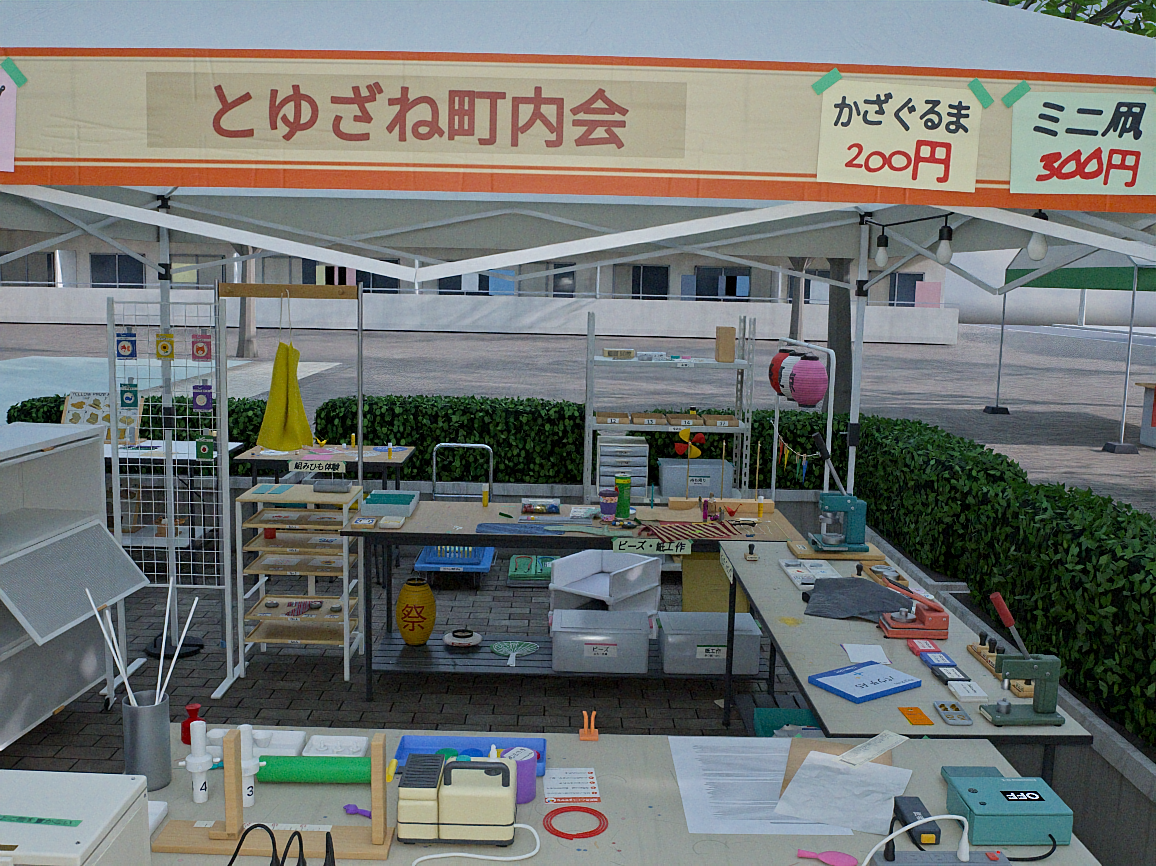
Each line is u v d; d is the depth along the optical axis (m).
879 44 1.747
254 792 2.033
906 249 4.087
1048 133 1.601
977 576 4.129
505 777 1.849
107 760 3.689
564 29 1.832
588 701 4.356
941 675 2.701
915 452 4.927
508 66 1.585
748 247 4.611
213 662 4.670
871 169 1.607
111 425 4.305
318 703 4.259
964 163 1.606
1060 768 3.256
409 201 4.577
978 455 4.883
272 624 4.722
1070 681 3.330
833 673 2.696
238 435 6.471
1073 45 1.774
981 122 1.600
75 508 4.055
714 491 6.004
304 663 4.695
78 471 4.034
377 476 6.524
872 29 1.852
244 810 1.962
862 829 1.947
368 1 2.053
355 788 2.063
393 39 1.713
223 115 1.592
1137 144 1.604
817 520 6.521
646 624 4.423
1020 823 1.885
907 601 3.287
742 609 5.246
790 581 3.603
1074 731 2.401
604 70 1.587
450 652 4.536
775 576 3.661
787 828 1.948
